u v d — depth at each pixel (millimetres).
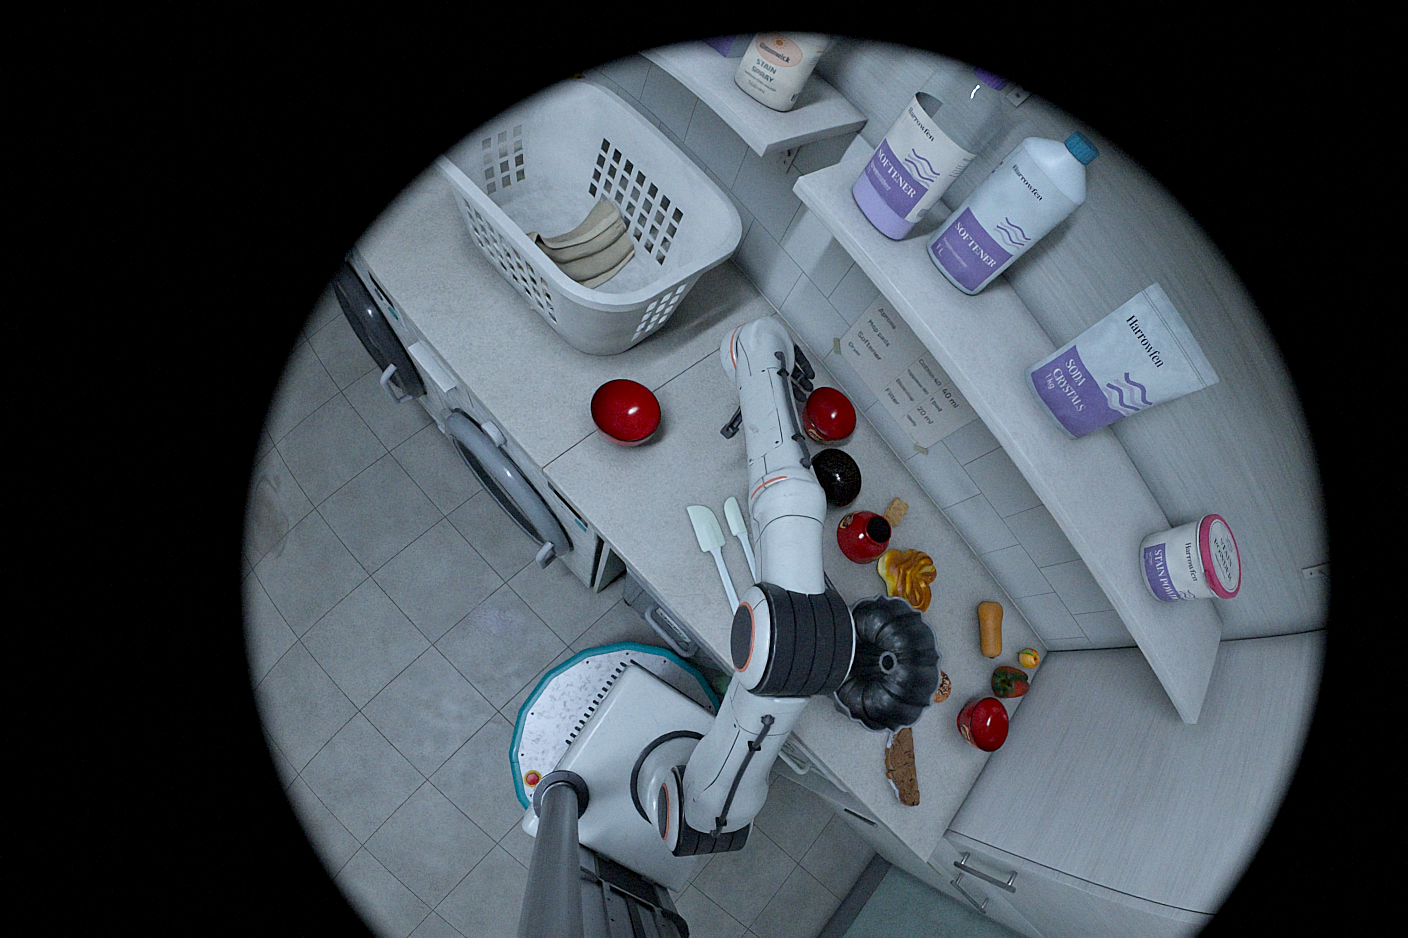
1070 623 1104
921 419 993
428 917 1255
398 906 1223
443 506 1488
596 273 863
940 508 1136
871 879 1816
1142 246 540
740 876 1682
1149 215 505
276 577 1232
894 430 1066
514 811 1427
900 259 596
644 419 850
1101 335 552
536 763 1261
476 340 769
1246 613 774
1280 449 572
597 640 1625
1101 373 578
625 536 824
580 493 805
